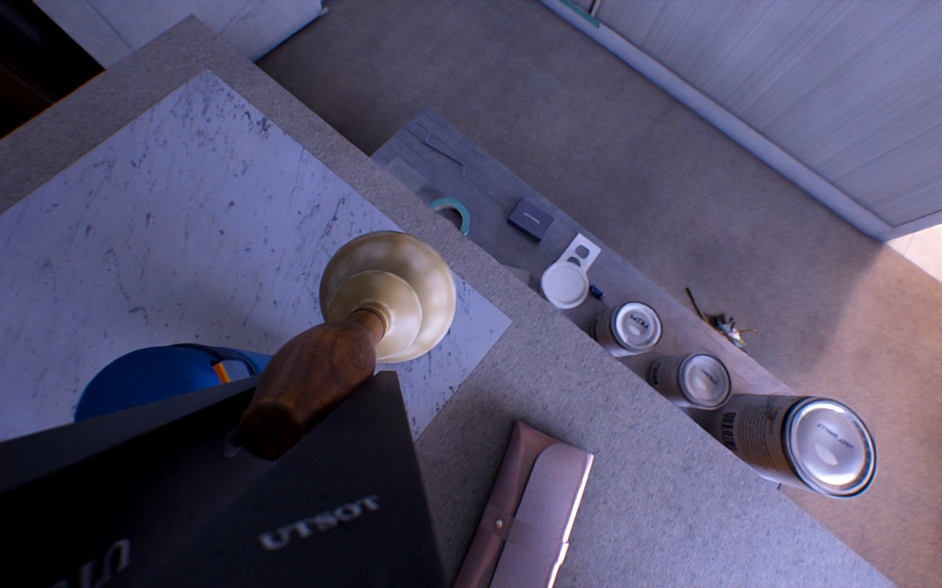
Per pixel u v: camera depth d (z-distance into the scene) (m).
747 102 1.507
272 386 0.076
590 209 1.496
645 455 0.394
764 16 1.272
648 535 0.374
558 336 0.418
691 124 1.647
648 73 1.670
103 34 1.096
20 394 0.357
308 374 0.081
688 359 0.730
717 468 0.397
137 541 0.059
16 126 1.376
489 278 0.428
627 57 1.678
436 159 0.928
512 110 1.584
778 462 0.658
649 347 0.730
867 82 1.227
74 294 0.384
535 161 1.530
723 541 0.379
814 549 0.384
